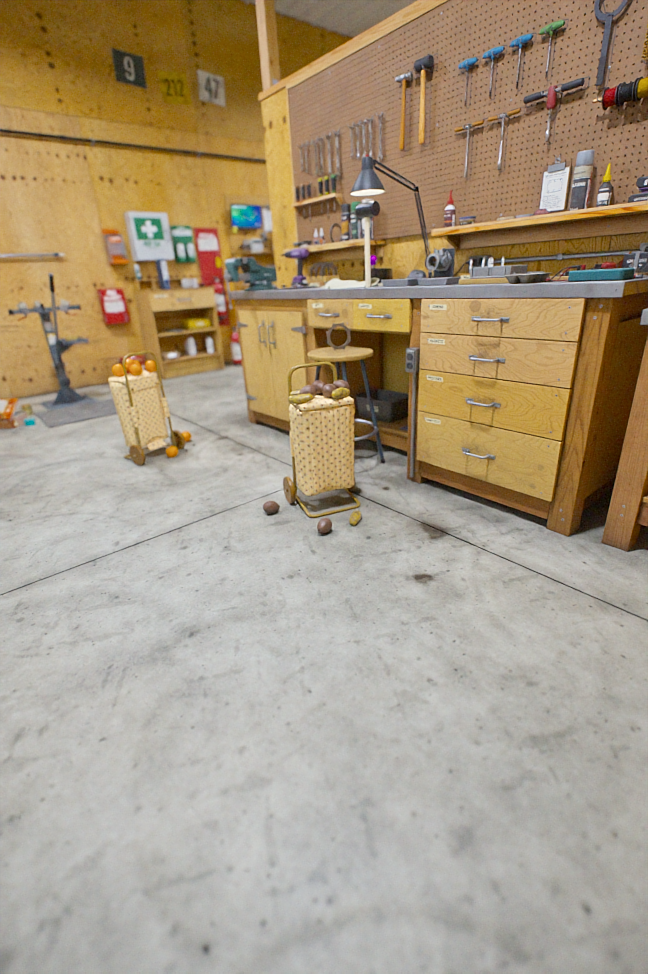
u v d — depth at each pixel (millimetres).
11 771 1025
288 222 3373
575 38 1778
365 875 813
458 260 2446
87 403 4270
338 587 1566
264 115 3233
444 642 1310
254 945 735
